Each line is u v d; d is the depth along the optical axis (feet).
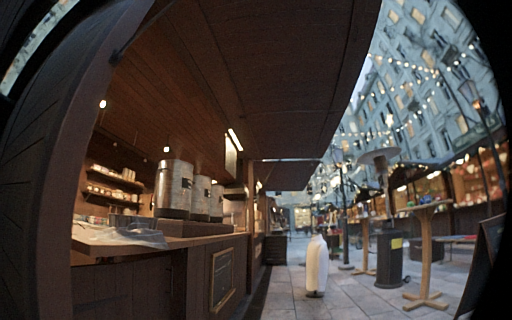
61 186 0.973
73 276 1.318
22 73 4.314
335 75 3.442
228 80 4.183
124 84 5.504
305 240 36.190
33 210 0.858
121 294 1.839
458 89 3.745
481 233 1.143
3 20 1.424
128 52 4.236
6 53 3.091
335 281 7.935
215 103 5.340
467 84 3.087
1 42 2.205
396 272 5.119
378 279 5.761
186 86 5.760
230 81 4.210
